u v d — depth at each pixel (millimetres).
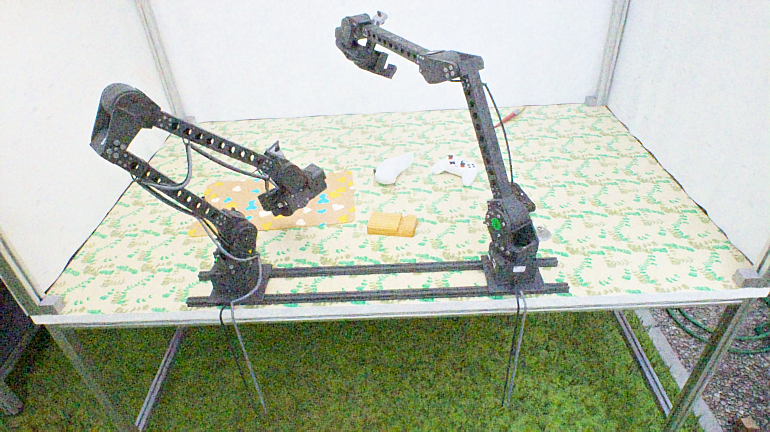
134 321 1238
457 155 1765
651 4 1653
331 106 2093
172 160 1857
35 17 1280
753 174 1208
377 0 1837
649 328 2103
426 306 1189
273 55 1959
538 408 1807
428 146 1834
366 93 2054
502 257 1160
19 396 1977
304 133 1984
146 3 1797
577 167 1653
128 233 1482
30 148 1255
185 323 1242
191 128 960
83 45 1488
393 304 1184
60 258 1349
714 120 1344
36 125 1276
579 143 1791
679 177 1542
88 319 1219
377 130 1969
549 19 1875
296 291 1236
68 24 1421
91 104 1522
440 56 1114
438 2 1839
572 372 1936
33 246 1245
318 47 1941
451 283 1229
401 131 1950
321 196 1584
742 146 1239
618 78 1924
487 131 1090
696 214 1405
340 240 1397
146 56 1875
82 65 1483
